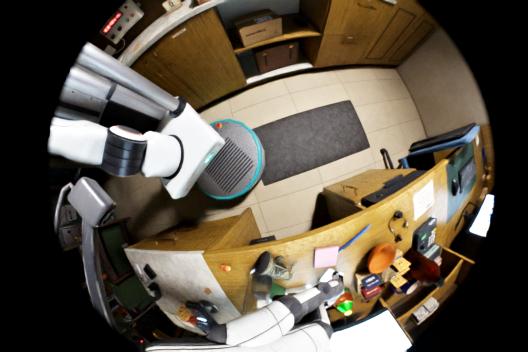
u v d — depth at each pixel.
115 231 1.077
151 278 0.393
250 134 0.857
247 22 0.479
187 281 0.381
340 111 1.044
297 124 1.085
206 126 0.367
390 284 0.290
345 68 1.037
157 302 0.425
